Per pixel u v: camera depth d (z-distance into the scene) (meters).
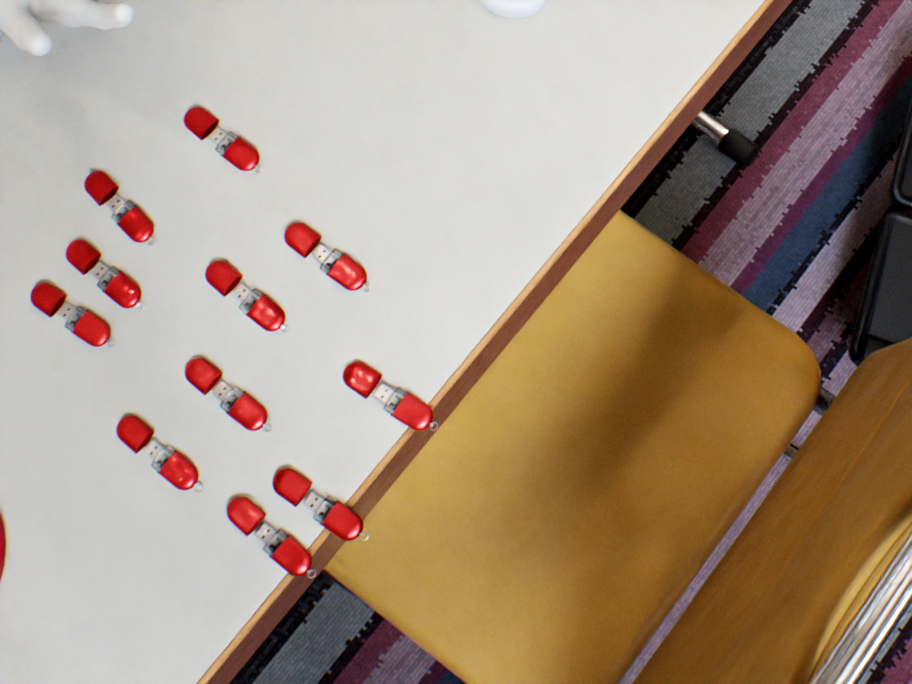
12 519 0.830
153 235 0.916
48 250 0.906
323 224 0.928
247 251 0.917
